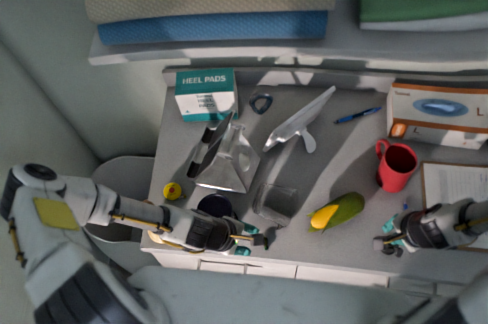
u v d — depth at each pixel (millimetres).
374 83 906
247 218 1003
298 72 953
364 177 919
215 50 623
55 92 1298
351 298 474
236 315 519
